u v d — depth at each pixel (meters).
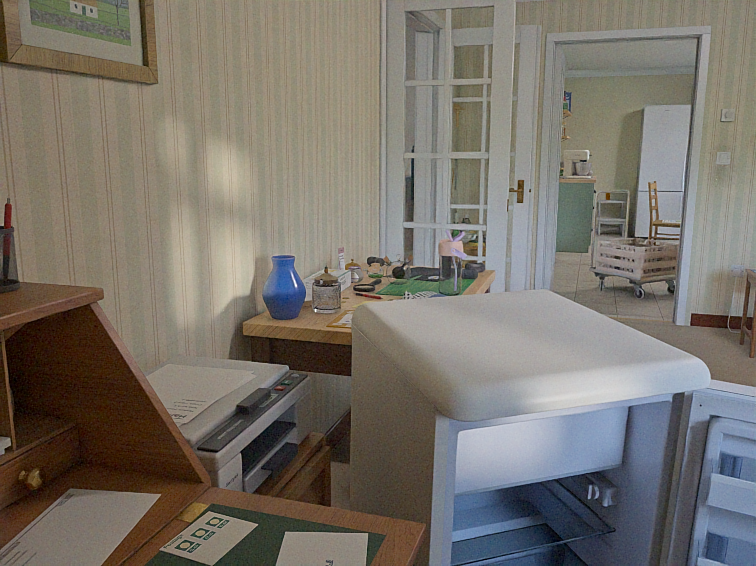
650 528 1.405
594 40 4.811
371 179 3.244
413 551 0.898
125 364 1.079
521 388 1.138
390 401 1.369
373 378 1.463
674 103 9.764
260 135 2.151
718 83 4.612
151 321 1.670
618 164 10.147
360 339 1.527
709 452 1.270
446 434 1.171
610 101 10.020
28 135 1.275
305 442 1.529
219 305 1.974
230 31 1.940
